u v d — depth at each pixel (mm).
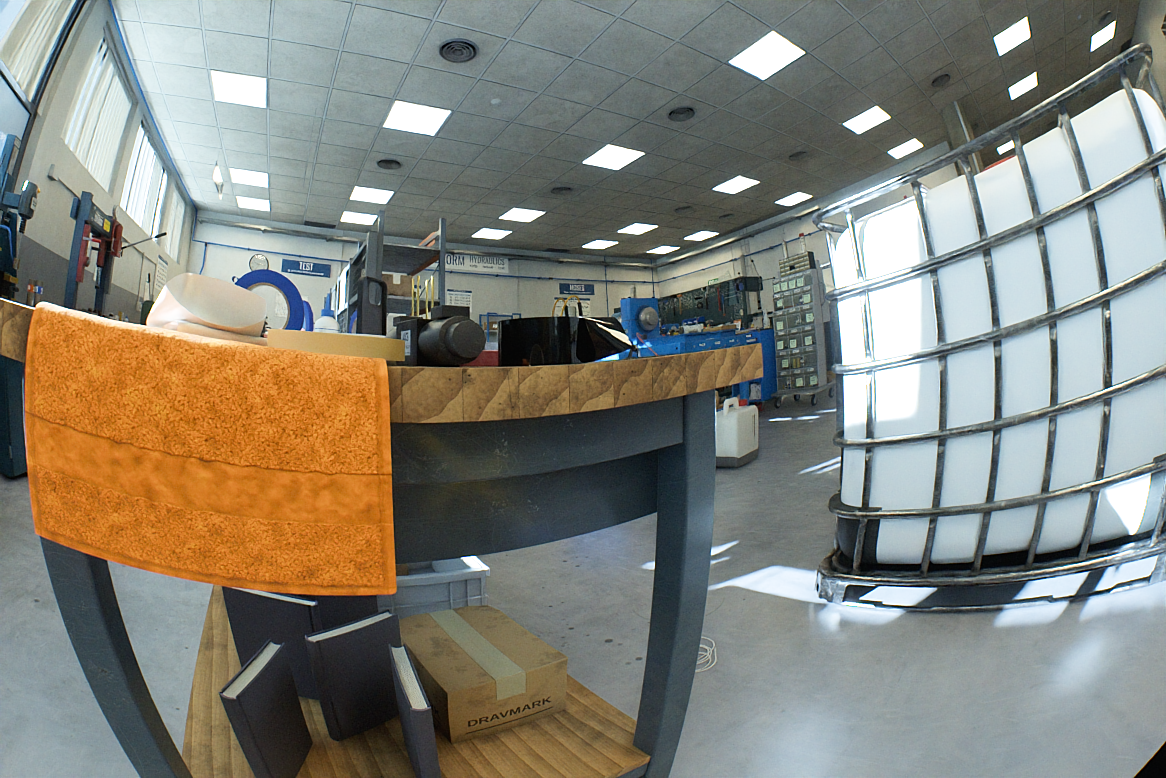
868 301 935
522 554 1534
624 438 404
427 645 476
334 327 838
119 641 142
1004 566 283
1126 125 261
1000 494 398
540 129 5004
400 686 288
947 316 708
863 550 680
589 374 364
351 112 4565
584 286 10235
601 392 362
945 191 788
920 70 3516
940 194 800
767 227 8218
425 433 336
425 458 328
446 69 3959
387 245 2925
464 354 396
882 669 293
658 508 433
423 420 299
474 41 3614
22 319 189
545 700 388
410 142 5226
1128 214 254
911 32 3011
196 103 4166
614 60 3850
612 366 375
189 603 730
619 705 508
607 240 9392
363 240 8356
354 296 3197
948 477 557
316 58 3698
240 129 4750
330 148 5298
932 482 593
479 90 4283
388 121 4757
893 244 895
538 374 346
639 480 459
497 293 9348
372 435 268
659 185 6588
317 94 4219
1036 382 423
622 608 993
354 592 216
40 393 172
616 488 444
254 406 245
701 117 4738
